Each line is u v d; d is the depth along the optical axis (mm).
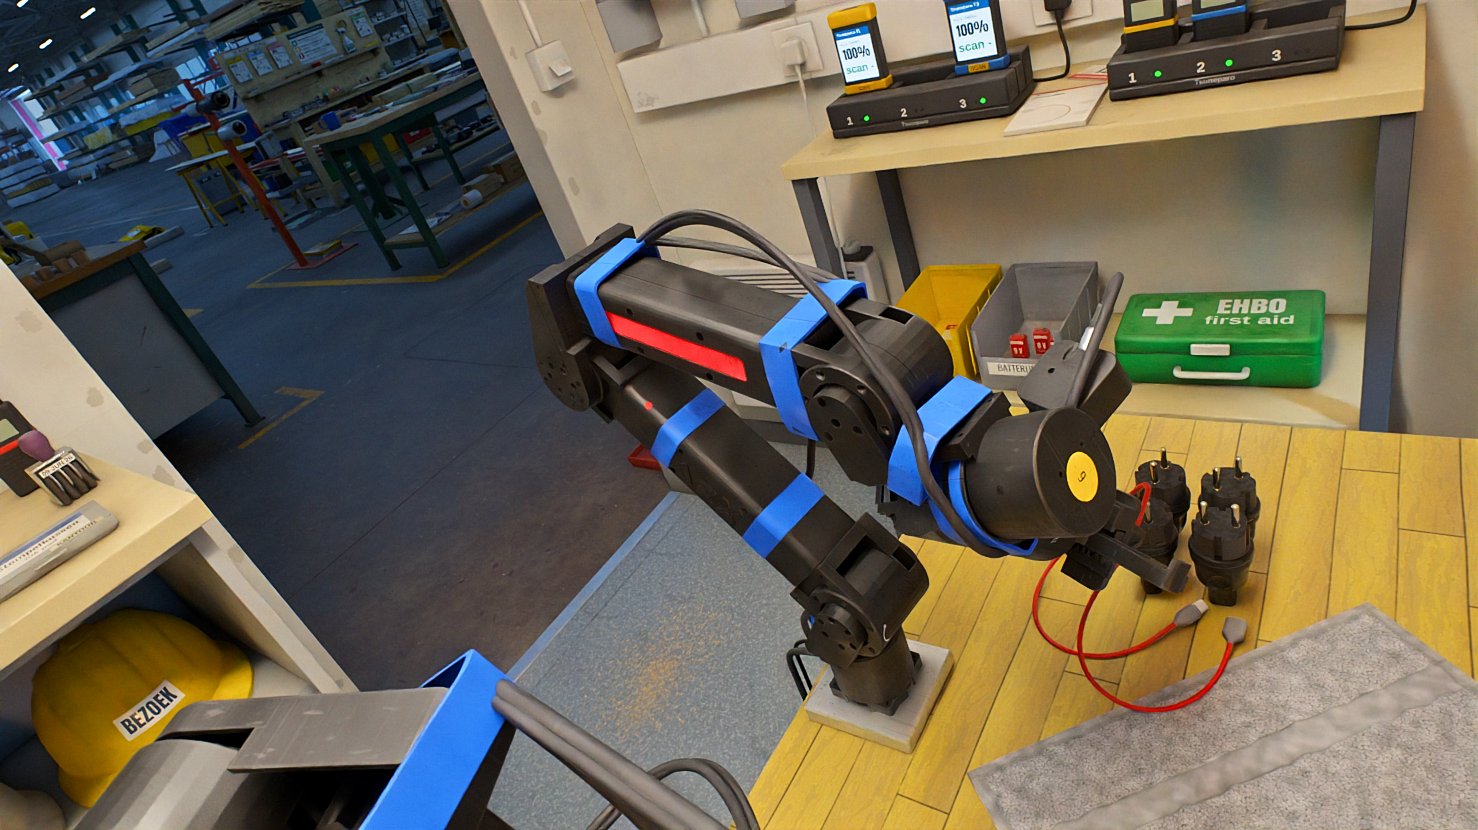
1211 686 561
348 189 5008
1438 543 604
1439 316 1235
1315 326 1164
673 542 2044
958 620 686
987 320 1438
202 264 8003
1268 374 1202
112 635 978
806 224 1387
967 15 1173
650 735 1572
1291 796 492
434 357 3695
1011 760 566
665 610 1849
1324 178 1211
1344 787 487
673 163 1883
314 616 2273
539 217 5216
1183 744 538
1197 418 1216
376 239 5176
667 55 1656
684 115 1786
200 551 877
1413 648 542
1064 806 529
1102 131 1035
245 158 15616
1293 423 1142
